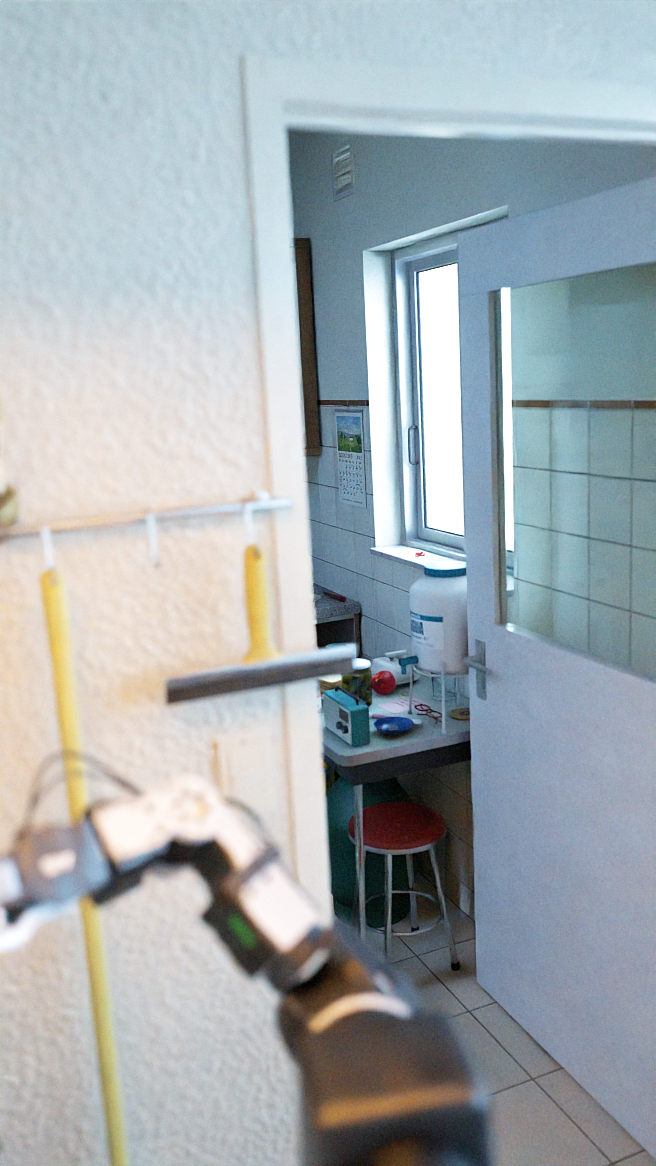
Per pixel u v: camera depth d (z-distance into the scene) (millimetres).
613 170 2124
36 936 1248
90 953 1204
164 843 845
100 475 1181
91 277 1139
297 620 1309
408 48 1239
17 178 1091
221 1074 1388
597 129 1415
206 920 879
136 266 1156
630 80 1371
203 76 1149
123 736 1248
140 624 1231
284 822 1359
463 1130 655
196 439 1219
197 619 1259
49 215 1110
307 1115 681
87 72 1100
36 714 1200
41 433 1147
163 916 1312
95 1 1091
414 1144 648
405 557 3238
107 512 1192
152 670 1248
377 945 3053
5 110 1074
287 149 3714
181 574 1241
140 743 1258
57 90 1091
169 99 1139
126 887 850
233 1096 1402
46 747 1212
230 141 1173
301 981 863
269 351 1231
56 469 1160
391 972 879
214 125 1163
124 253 1148
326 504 3818
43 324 1127
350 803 3083
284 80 1181
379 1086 668
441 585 2647
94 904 855
